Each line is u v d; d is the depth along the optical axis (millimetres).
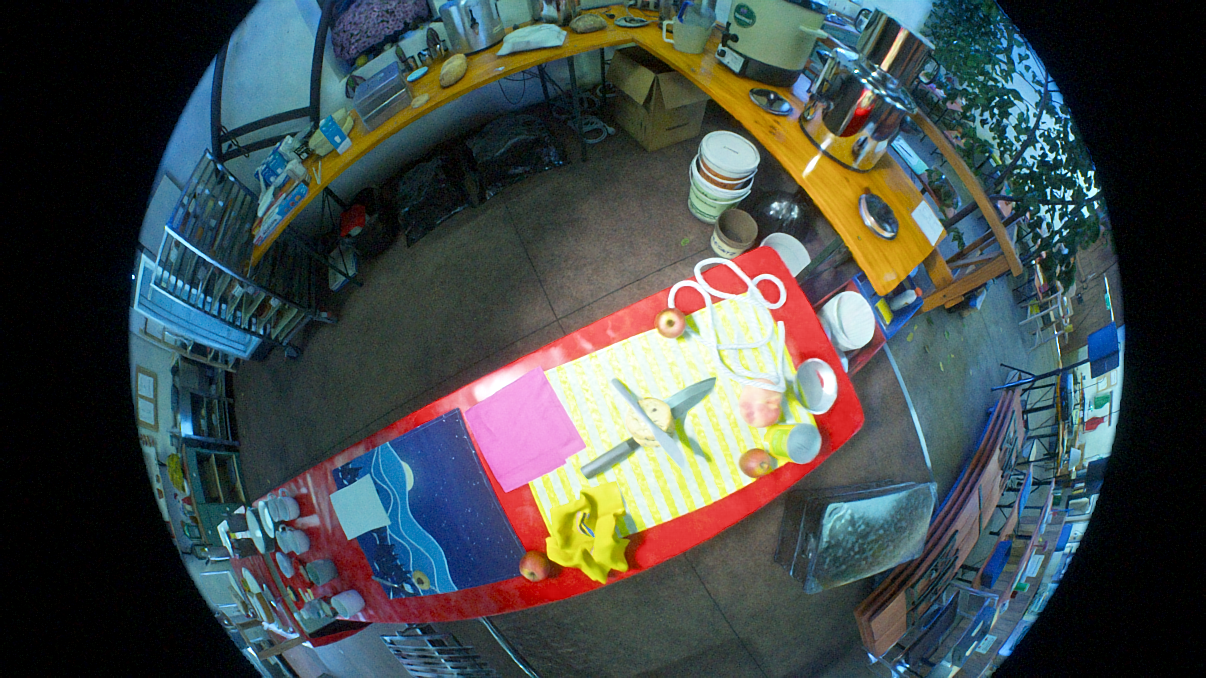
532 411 590
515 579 503
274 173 708
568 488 558
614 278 1489
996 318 1501
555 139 1546
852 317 1077
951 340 1434
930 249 743
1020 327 1493
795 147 817
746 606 1077
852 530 863
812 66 1439
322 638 333
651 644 1024
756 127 833
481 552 515
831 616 1009
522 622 1044
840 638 942
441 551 508
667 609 1087
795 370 624
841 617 997
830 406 566
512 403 594
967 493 902
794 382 586
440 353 1387
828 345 638
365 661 737
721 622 1055
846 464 1258
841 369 624
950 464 1208
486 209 1599
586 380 612
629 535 538
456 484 552
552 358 626
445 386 1346
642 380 613
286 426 1224
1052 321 926
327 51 556
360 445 561
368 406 1304
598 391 607
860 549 836
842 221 743
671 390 608
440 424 584
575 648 1009
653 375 616
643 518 544
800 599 1067
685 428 590
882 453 1263
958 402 1318
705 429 589
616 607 1090
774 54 758
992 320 1493
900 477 1219
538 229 1559
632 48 1270
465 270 1500
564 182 1643
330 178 788
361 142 823
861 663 819
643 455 576
